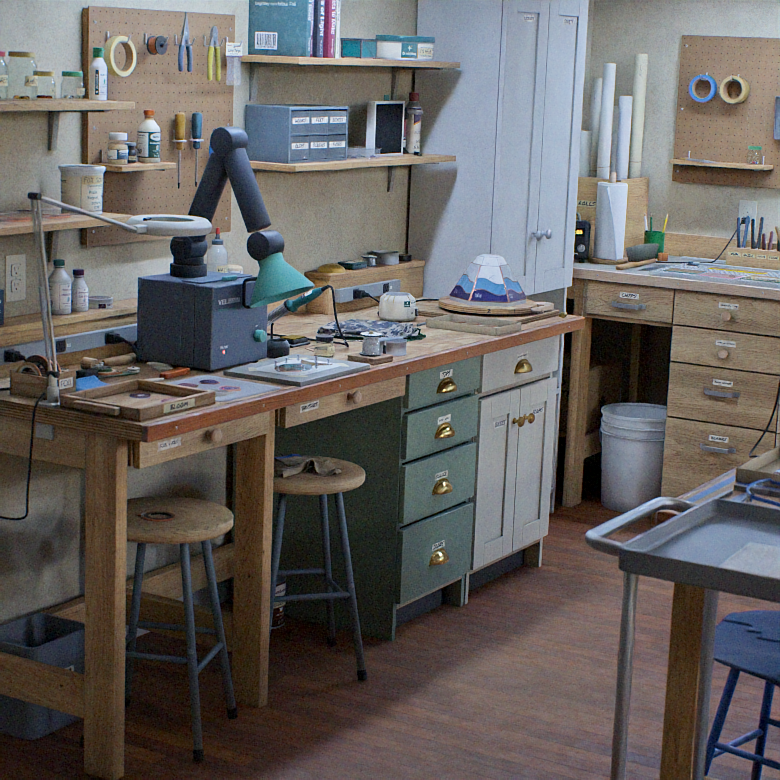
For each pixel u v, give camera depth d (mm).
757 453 6175
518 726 4433
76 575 4738
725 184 6793
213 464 5207
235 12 5010
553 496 6497
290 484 4541
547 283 6174
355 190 5675
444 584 5261
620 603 5466
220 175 4432
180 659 4133
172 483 5049
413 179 5927
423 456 5344
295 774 4087
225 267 4992
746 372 6154
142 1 4659
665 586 5662
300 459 4783
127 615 4671
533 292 6089
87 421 3877
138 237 4731
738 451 6211
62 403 3931
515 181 5881
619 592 5579
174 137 4797
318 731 4349
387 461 4951
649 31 6890
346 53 5343
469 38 5743
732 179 6775
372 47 5381
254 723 4384
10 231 4046
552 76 5995
